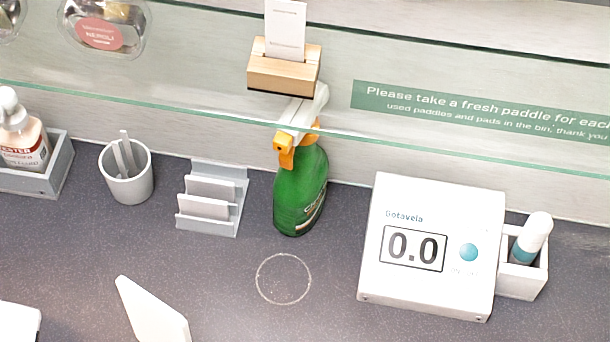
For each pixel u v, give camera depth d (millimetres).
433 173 976
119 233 981
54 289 943
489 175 959
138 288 775
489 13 744
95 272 955
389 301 933
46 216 990
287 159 829
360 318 935
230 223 992
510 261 929
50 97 980
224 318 930
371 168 989
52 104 992
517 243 898
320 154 907
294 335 922
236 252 972
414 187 937
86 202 1001
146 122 989
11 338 466
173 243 976
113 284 948
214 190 963
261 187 1018
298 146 865
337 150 969
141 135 1016
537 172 938
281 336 921
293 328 926
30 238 975
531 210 1007
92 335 917
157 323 806
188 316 931
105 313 930
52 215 991
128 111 976
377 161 974
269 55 731
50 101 987
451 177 976
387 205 929
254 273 959
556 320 941
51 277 951
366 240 927
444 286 917
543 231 853
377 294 923
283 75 721
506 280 917
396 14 764
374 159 972
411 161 962
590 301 954
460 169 959
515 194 983
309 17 787
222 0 788
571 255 983
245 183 1055
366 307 942
